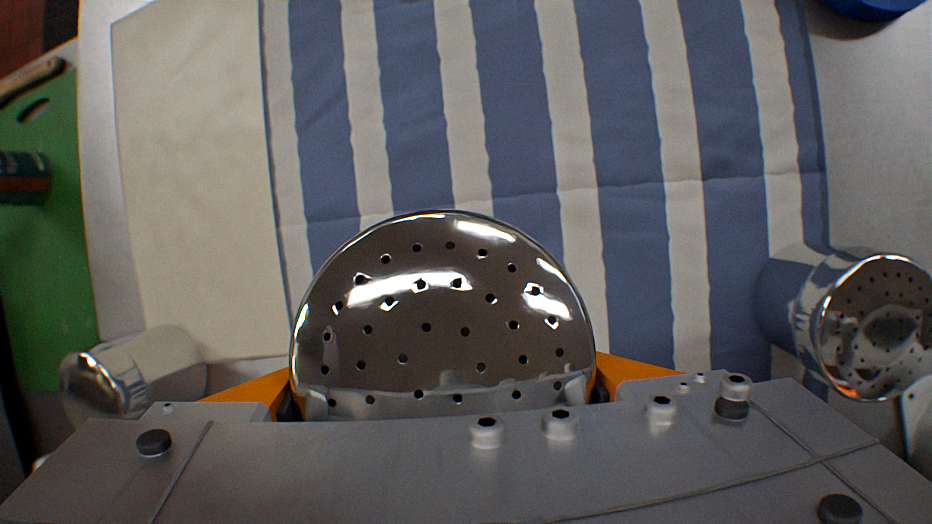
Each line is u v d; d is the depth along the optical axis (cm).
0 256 52.1
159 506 5.9
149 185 35.8
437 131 31.1
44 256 50.0
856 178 26.7
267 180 33.7
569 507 6.1
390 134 31.7
